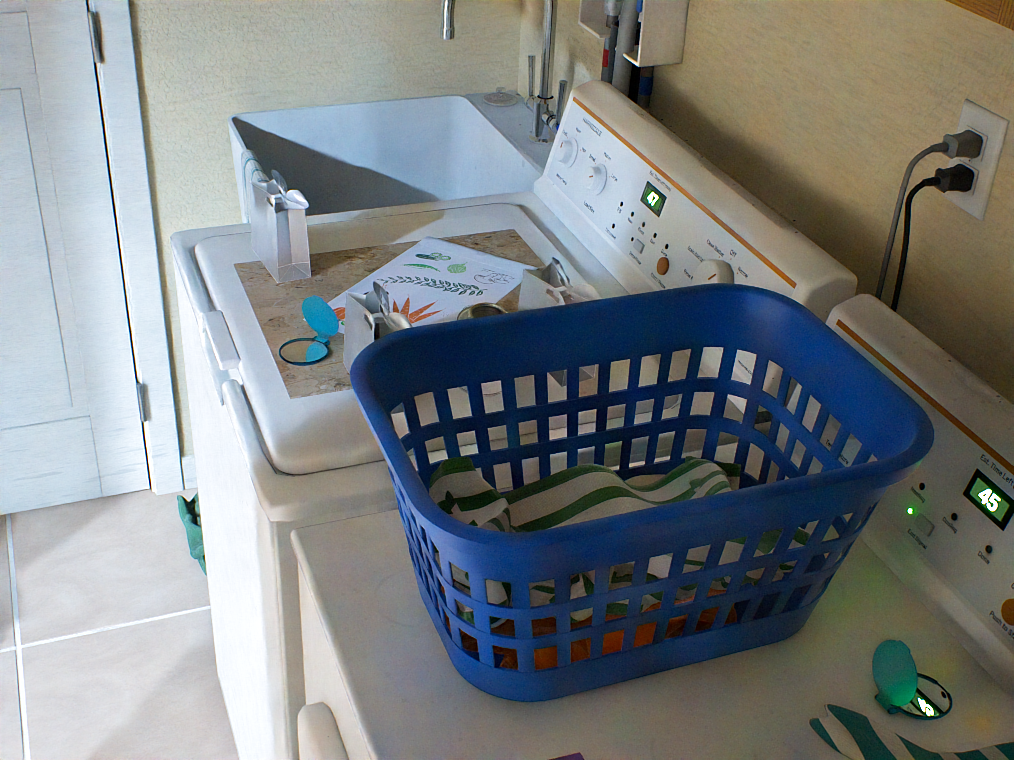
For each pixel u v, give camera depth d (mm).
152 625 2454
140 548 2645
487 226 1861
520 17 2543
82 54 2280
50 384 2589
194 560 2620
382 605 1190
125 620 2463
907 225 1388
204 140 2440
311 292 1661
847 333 1359
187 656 2388
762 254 1500
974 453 1192
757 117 1780
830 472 1006
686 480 1260
